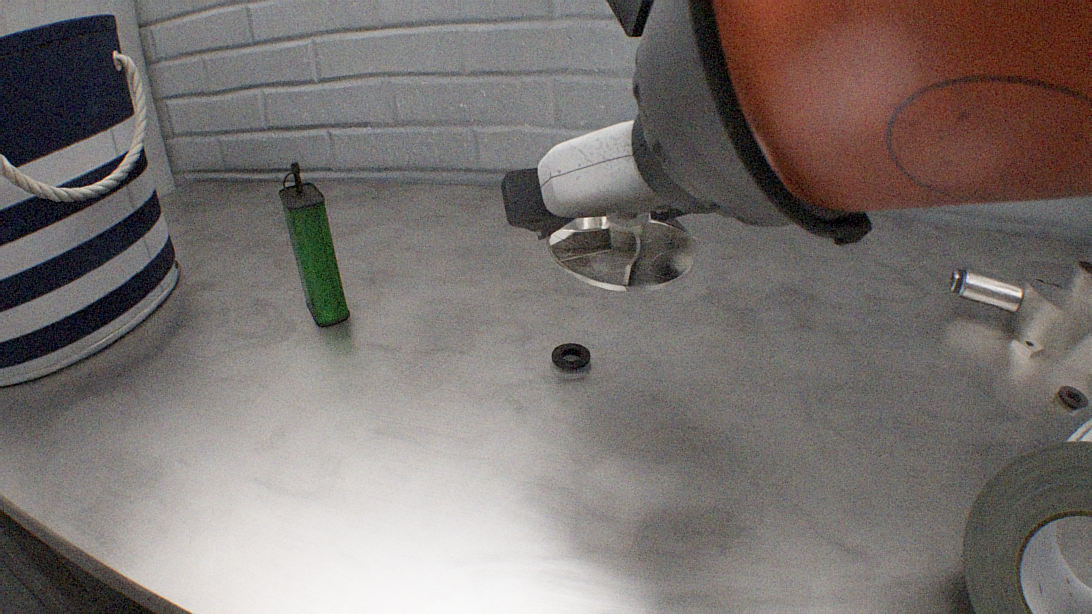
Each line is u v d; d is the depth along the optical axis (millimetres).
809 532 295
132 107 531
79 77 417
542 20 711
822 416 381
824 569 271
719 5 110
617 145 235
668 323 501
